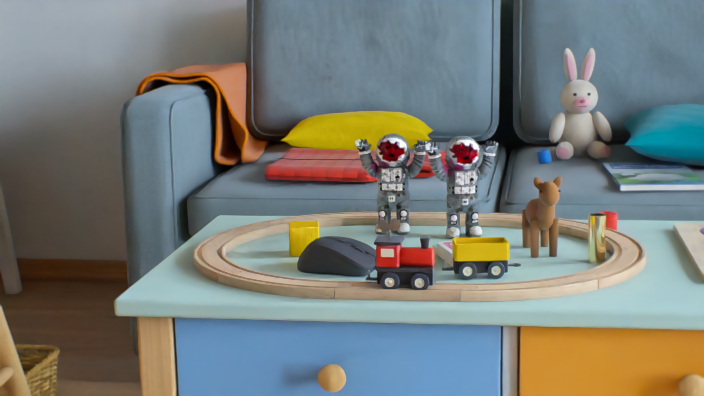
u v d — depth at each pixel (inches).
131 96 134.69
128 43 133.64
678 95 114.76
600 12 114.90
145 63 133.78
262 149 115.79
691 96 114.58
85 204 137.79
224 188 100.91
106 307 128.55
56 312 127.09
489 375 57.96
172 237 101.53
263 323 59.12
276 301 58.19
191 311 58.61
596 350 56.99
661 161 110.30
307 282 59.54
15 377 84.59
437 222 73.14
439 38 117.03
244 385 59.85
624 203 95.26
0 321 83.48
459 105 117.22
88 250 138.76
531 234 65.08
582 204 95.70
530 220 65.01
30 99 136.46
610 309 55.85
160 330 59.87
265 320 59.08
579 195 96.41
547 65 116.16
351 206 98.02
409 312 57.06
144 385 60.54
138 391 103.75
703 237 67.43
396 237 58.51
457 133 118.01
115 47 133.93
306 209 98.59
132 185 100.90
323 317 57.71
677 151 101.75
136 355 113.04
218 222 75.32
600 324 55.86
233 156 112.26
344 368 58.94
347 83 117.80
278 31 118.12
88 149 136.54
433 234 71.07
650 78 115.12
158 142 99.88
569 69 109.90
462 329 57.74
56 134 136.77
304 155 107.52
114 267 138.29
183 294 59.67
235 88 113.76
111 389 104.33
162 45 133.13
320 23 117.86
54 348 98.62
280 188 100.40
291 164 103.20
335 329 58.65
